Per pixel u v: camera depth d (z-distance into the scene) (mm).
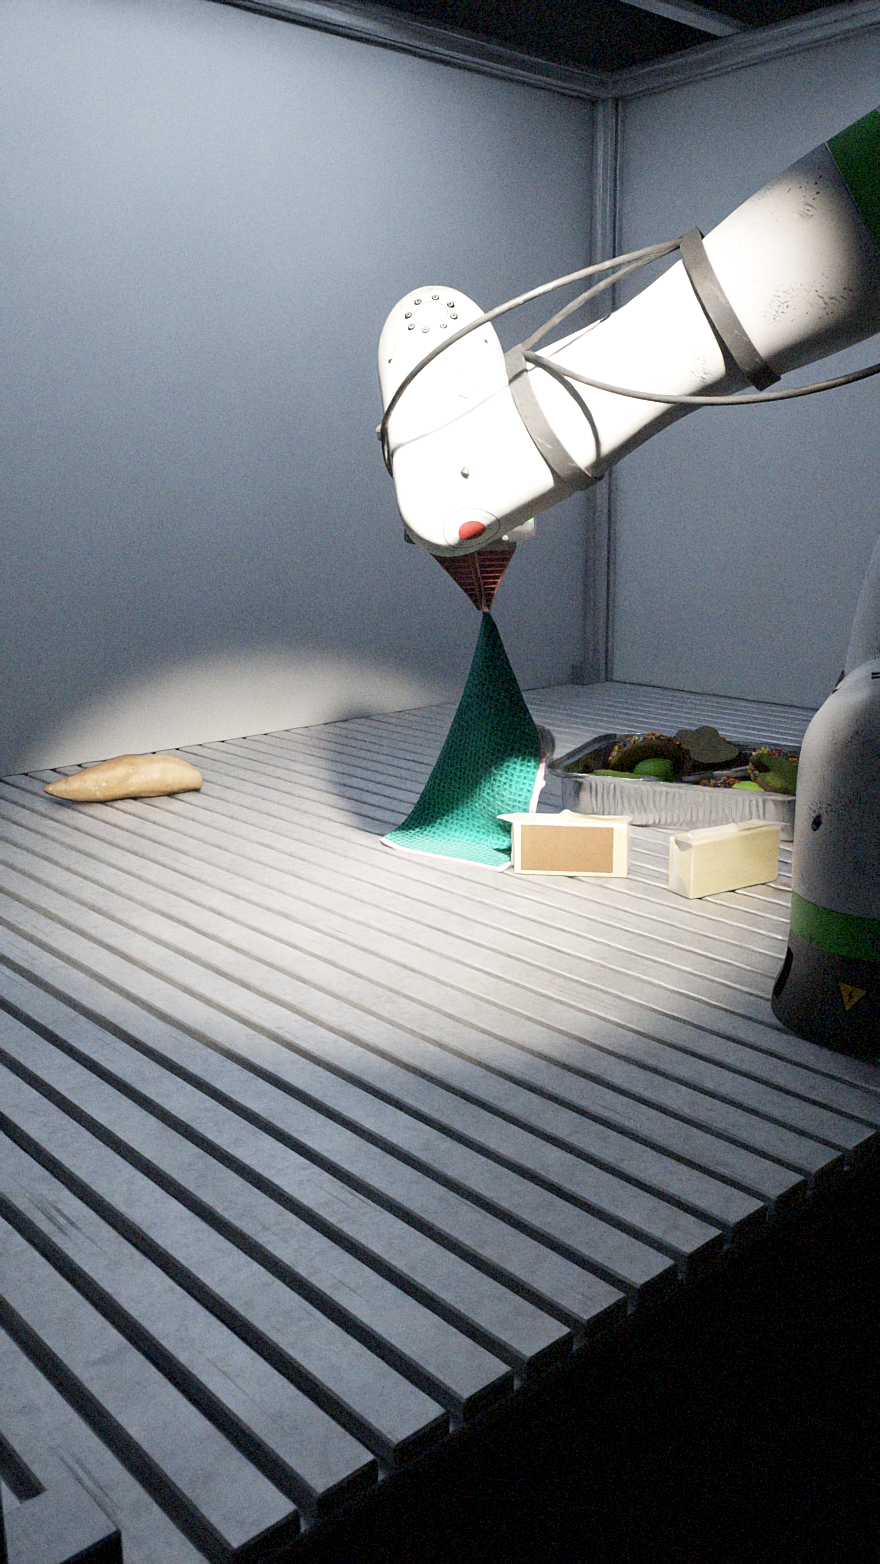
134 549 1804
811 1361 1324
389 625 2138
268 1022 941
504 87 2116
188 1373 574
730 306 829
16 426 1664
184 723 1904
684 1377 1299
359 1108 811
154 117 1721
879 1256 1500
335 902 1205
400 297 2043
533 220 2207
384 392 1012
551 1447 1210
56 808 1560
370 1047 906
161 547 1832
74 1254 661
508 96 2125
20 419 1666
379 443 2062
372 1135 782
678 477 2295
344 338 1984
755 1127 783
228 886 1256
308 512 1992
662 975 1022
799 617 2157
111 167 1693
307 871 1301
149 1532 486
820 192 793
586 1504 1143
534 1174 736
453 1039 910
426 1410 549
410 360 989
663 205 2228
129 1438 535
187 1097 828
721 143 2124
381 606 2120
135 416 1772
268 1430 538
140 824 1484
